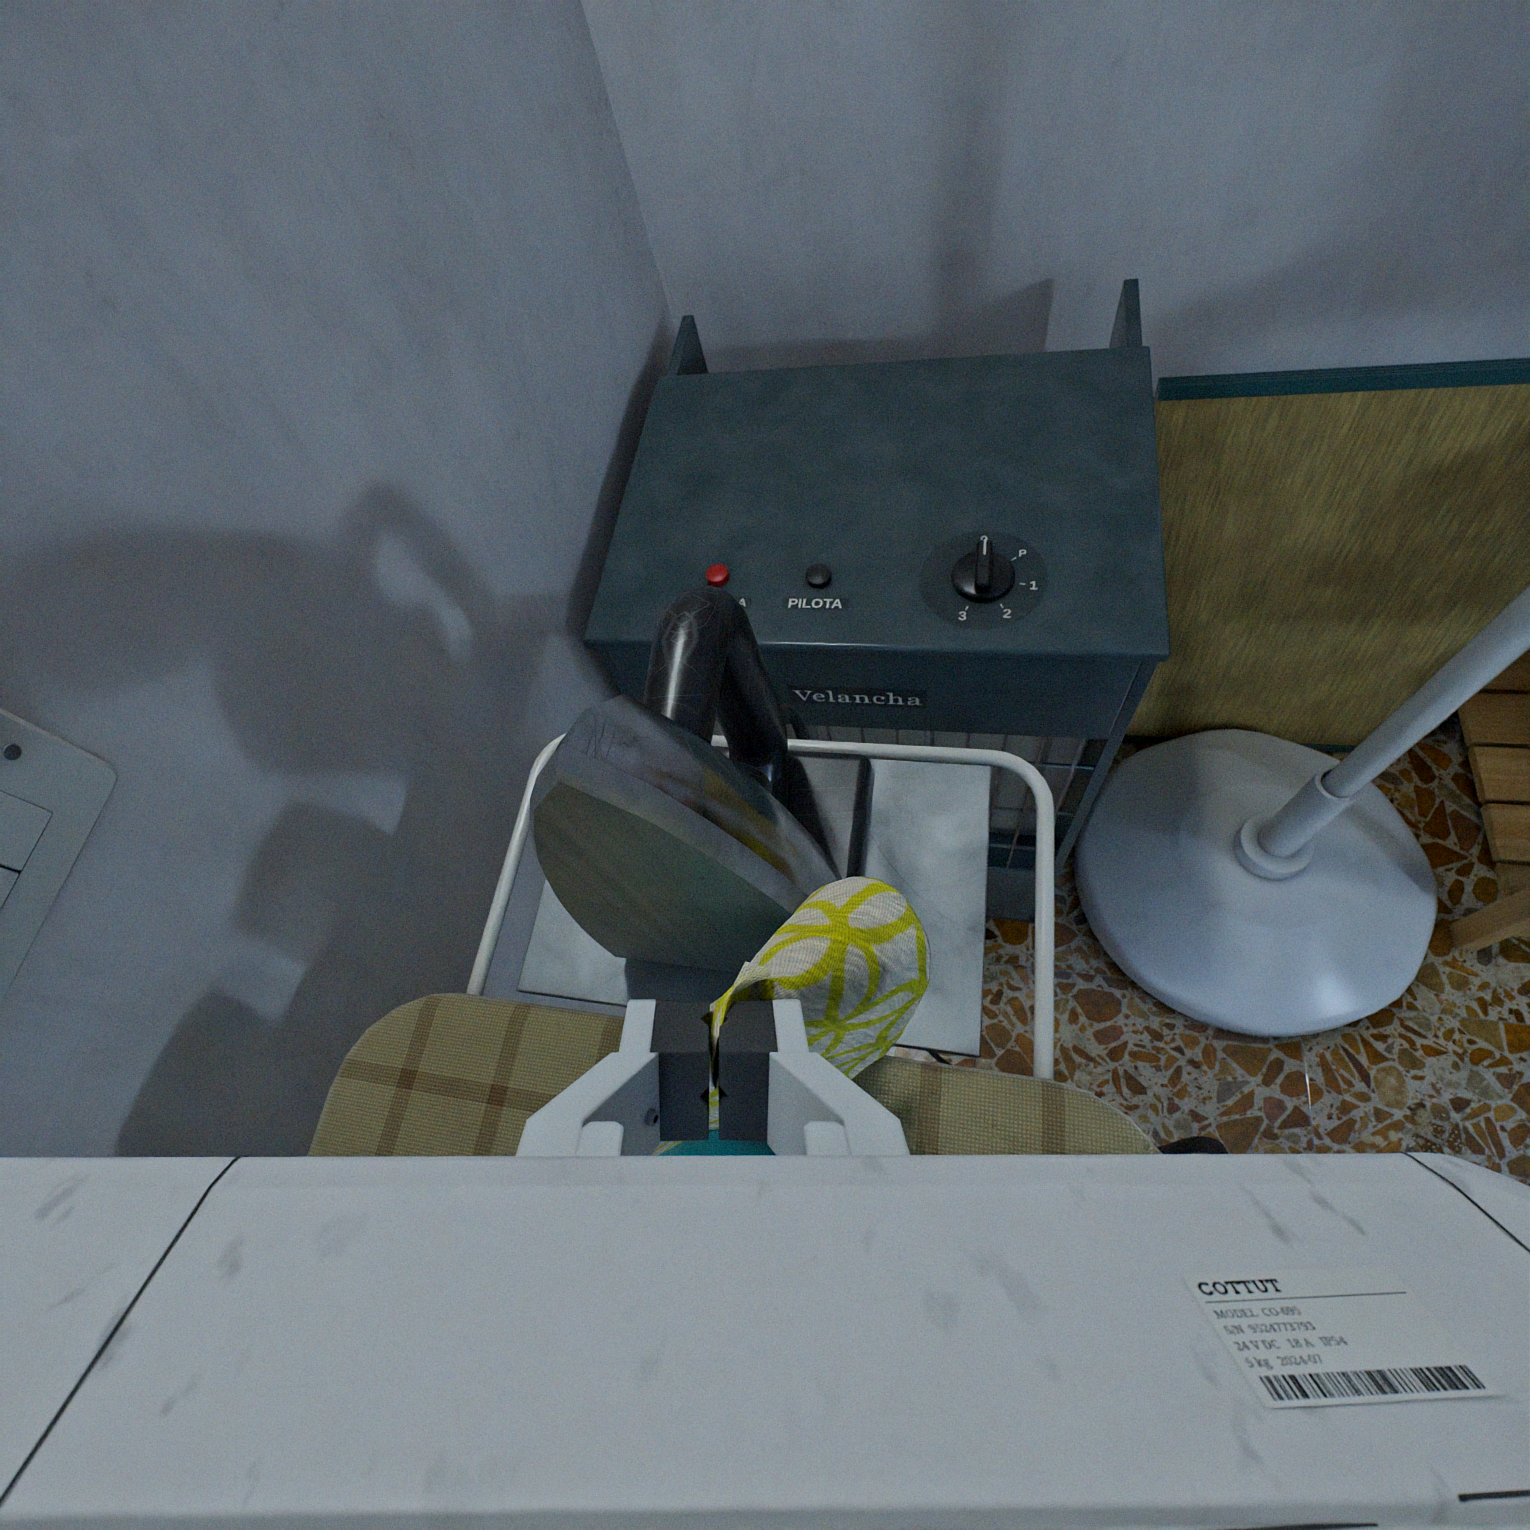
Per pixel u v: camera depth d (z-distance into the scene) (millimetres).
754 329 886
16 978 292
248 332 369
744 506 679
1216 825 1082
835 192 747
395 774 487
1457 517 895
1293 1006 1015
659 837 208
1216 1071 1065
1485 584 951
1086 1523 65
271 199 377
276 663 396
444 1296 81
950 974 351
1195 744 1186
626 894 266
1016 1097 314
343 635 438
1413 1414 71
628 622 649
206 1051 371
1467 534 908
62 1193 92
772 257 811
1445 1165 99
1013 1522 65
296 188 390
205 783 362
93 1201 91
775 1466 67
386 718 476
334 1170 96
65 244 293
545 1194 93
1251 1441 69
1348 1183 95
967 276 796
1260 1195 94
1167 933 1068
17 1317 78
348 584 440
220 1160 98
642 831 206
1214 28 602
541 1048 360
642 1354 76
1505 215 678
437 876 534
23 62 277
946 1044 339
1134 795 1161
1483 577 945
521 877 642
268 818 397
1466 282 729
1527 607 596
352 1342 77
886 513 645
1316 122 643
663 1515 64
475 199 529
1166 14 599
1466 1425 71
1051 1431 70
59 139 289
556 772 183
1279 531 949
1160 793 1143
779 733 360
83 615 307
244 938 388
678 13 646
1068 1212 91
